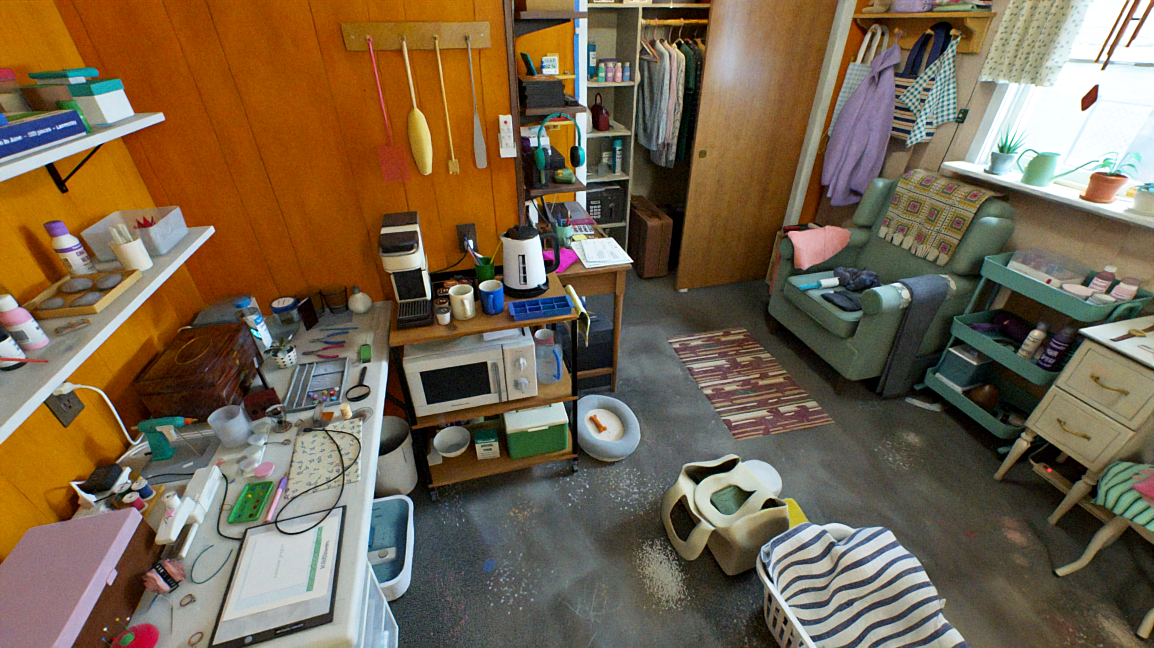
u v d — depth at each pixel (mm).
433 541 1752
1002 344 2072
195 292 1594
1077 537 1746
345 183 1552
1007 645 1447
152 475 1099
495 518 1832
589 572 1650
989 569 1648
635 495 1917
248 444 1182
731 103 2715
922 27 2369
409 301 1572
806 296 2462
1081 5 1721
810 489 1936
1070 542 1730
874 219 2599
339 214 1599
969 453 2089
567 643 1462
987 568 1651
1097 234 1845
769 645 1453
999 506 1861
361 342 1556
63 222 1098
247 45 1302
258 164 1460
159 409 1186
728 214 3109
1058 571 1615
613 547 1728
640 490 1937
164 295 1428
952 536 1755
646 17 3157
